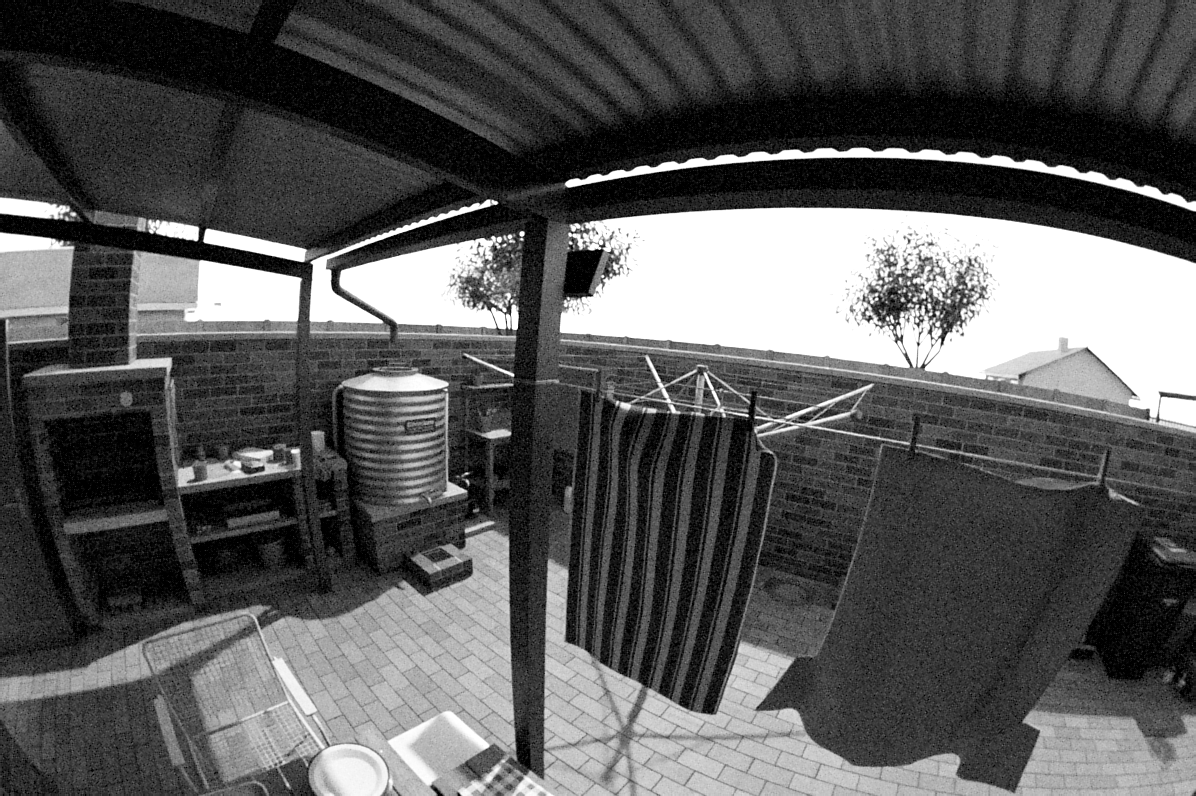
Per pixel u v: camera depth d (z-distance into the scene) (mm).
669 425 848
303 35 460
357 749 797
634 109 736
